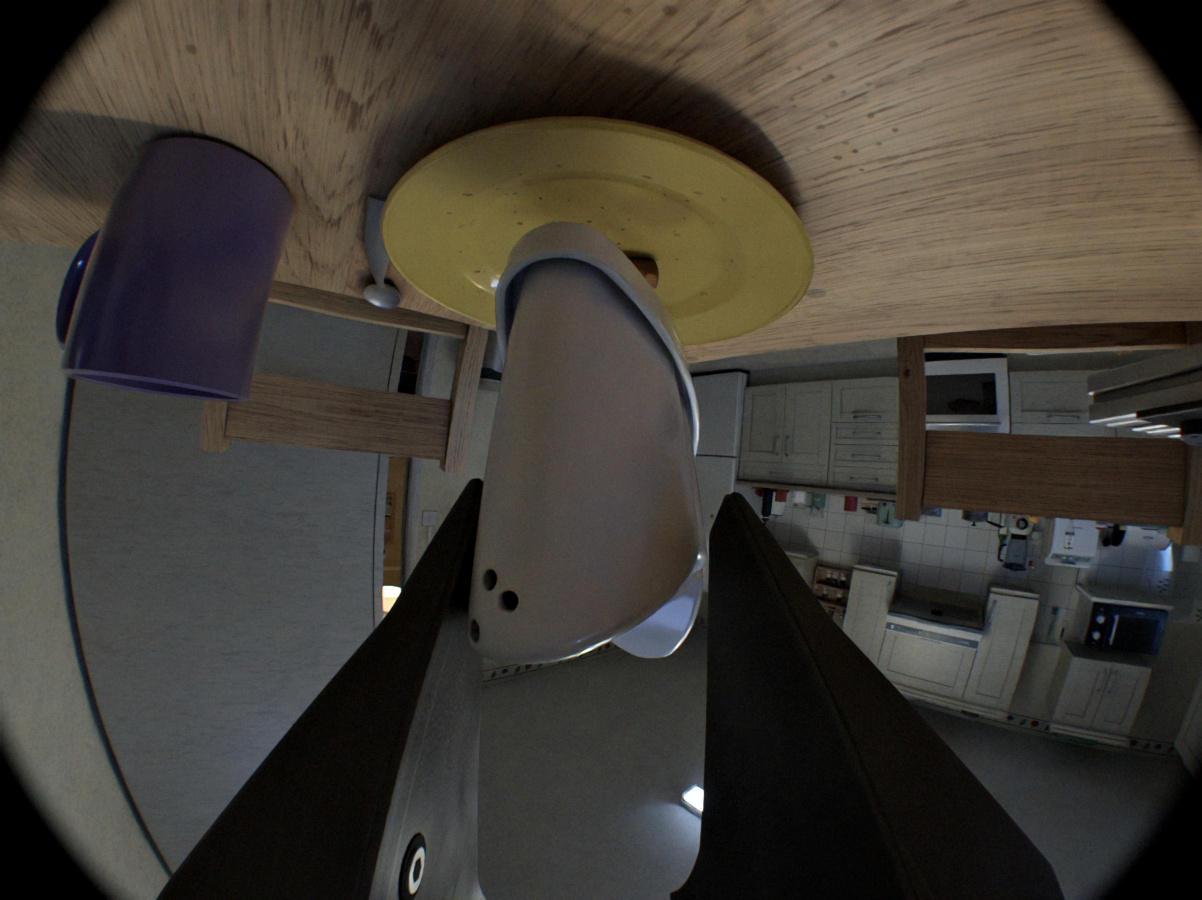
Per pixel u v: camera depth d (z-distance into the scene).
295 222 0.142
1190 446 0.138
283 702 0.495
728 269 0.168
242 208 0.094
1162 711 0.676
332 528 0.579
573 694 2.262
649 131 0.080
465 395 0.531
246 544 0.482
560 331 0.061
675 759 1.668
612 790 1.424
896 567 2.283
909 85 0.059
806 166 0.101
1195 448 0.133
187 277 0.083
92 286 0.060
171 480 0.402
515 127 0.081
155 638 0.362
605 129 0.080
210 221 0.085
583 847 1.074
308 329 0.538
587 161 0.100
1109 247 0.072
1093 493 0.228
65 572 0.272
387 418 0.491
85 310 0.060
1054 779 0.895
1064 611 1.357
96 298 0.061
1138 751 0.705
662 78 0.077
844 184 0.105
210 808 0.354
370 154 0.105
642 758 1.672
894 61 0.054
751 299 0.183
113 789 0.228
